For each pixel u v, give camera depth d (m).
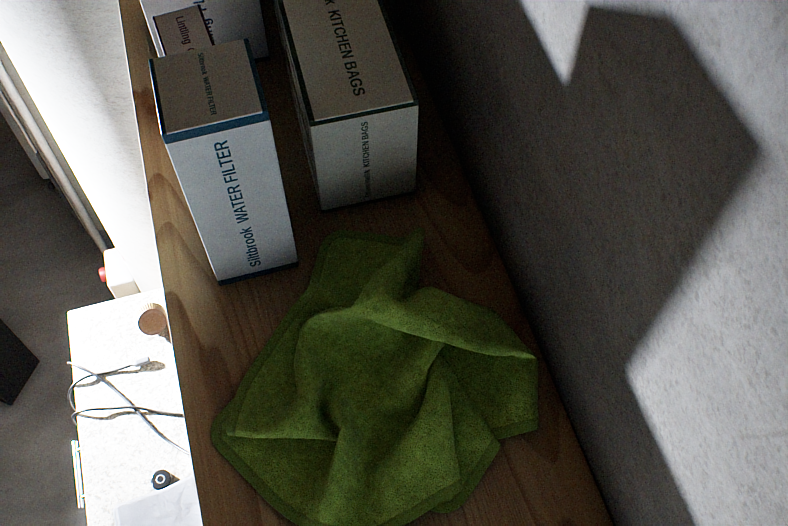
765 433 0.330
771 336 0.310
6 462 2.353
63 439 2.390
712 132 0.315
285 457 0.565
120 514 1.357
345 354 0.603
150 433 1.447
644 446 0.460
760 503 0.347
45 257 2.727
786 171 0.276
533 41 0.474
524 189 0.558
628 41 0.363
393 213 0.676
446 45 0.660
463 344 0.569
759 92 0.280
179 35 0.640
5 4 1.117
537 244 0.560
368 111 0.580
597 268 0.465
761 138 0.286
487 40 0.556
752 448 0.343
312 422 0.555
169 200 0.685
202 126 0.481
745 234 0.311
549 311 0.570
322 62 0.603
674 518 0.443
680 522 0.436
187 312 0.628
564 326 0.547
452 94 0.680
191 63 0.507
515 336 0.595
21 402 2.452
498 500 0.550
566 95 0.447
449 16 0.631
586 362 0.521
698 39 0.309
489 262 0.651
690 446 0.402
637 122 0.374
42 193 2.869
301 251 0.657
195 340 0.616
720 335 0.348
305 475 0.557
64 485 2.317
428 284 0.640
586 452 0.565
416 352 0.577
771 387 0.318
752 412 0.337
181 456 1.425
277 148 0.714
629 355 0.450
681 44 0.321
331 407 0.568
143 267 1.759
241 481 0.559
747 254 0.312
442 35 0.664
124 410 1.470
